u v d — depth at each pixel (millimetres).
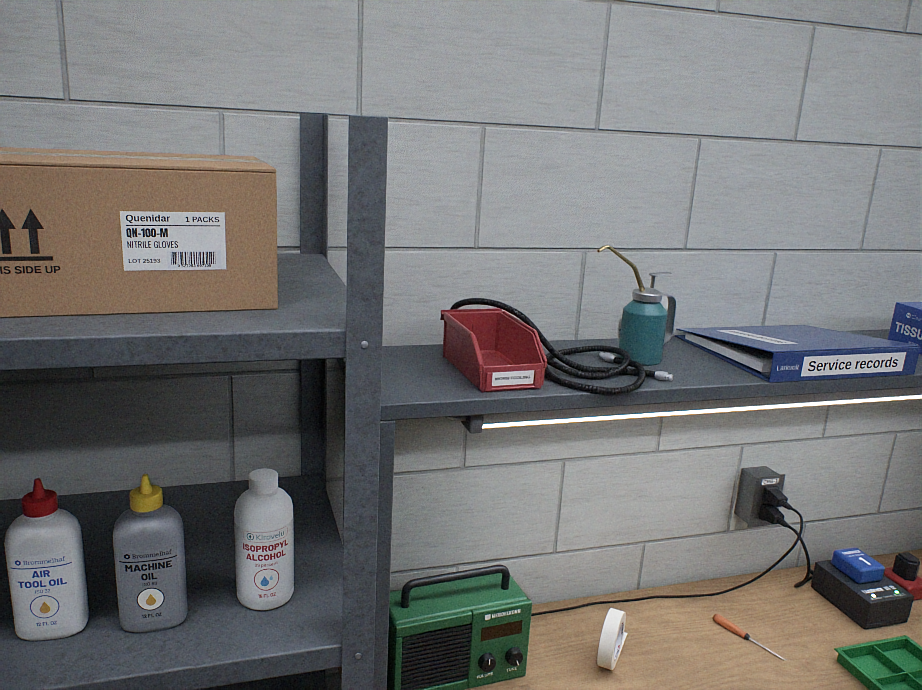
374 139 731
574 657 1378
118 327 741
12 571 835
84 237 755
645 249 1386
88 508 1153
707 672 1358
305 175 1161
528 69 1230
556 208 1312
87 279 767
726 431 1560
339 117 1166
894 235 1544
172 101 1093
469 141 1235
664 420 1507
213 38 1085
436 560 1444
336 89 1153
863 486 1721
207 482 1269
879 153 1476
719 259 1438
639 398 1133
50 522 835
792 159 1422
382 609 1106
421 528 1414
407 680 1235
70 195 741
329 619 929
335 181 1191
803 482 1663
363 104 1170
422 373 1148
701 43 1304
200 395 1224
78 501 1171
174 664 840
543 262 1334
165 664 839
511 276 1324
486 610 1253
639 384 1126
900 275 1578
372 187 744
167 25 1064
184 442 1238
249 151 1142
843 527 1739
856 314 1573
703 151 1364
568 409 1157
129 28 1052
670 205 1375
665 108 1319
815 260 1504
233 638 886
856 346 1244
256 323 782
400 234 1245
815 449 1646
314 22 1118
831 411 1629
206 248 797
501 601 1279
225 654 859
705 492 1590
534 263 1329
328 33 1127
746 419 1567
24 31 1017
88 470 1206
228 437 1257
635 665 1366
